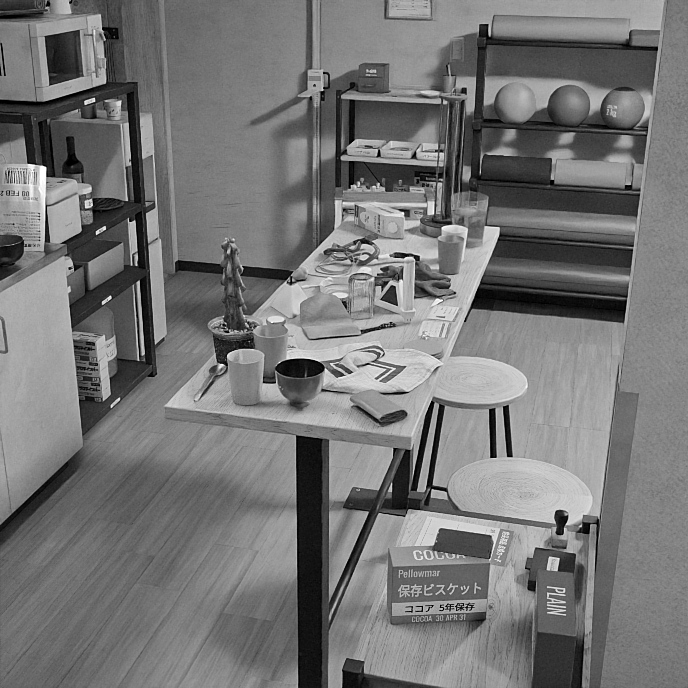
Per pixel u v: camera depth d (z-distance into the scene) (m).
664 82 1.325
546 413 4.151
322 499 2.202
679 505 1.539
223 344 2.156
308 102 5.293
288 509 3.447
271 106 5.351
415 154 5.106
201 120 5.477
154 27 5.269
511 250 5.314
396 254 2.873
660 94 1.331
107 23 5.408
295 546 3.241
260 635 2.832
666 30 1.301
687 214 1.379
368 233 3.158
